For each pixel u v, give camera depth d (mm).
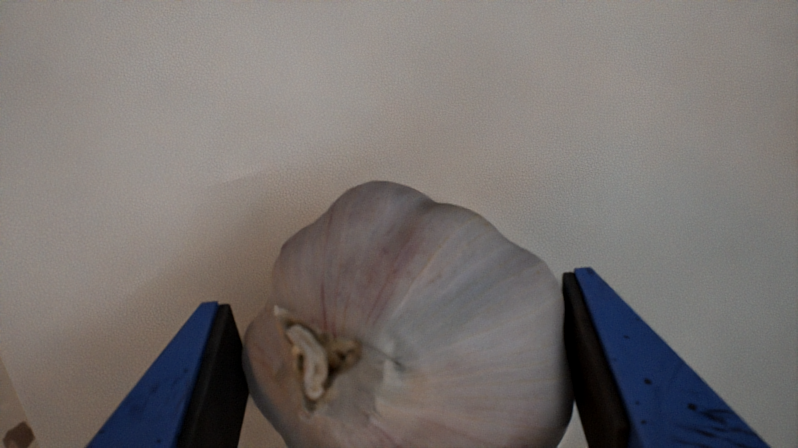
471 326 96
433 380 94
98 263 185
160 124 193
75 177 188
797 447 197
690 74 212
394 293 98
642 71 210
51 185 187
